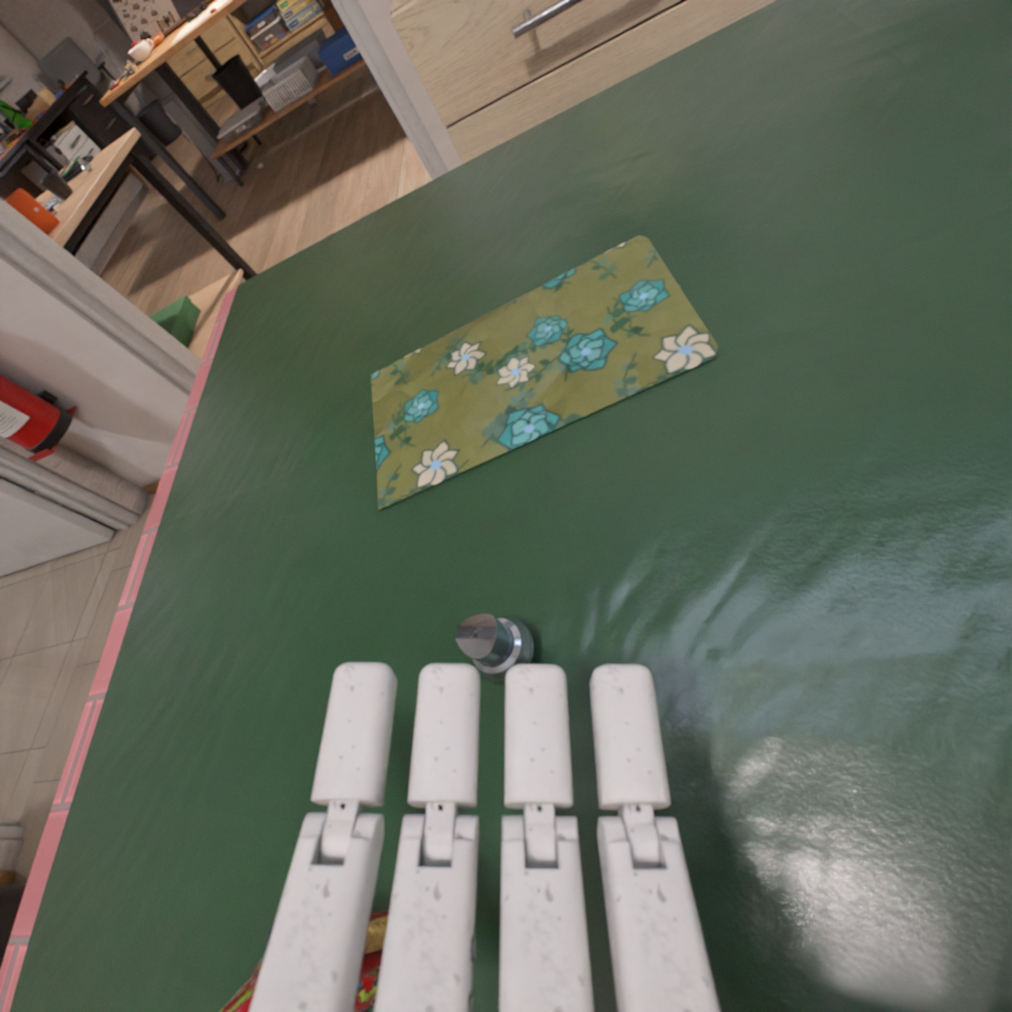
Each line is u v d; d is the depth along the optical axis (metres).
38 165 4.393
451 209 0.533
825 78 0.393
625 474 0.302
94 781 0.362
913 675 0.205
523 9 0.660
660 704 0.238
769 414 0.283
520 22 0.670
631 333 0.350
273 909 0.267
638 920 0.094
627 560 0.277
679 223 0.383
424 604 0.317
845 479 0.250
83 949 0.302
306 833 0.107
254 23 4.775
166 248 3.511
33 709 1.715
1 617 2.090
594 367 0.349
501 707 0.268
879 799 0.192
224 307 0.658
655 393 0.320
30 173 4.442
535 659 0.273
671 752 0.227
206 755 0.332
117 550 1.959
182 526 0.464
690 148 0.420
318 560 0.373
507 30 0.677
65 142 4.379
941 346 0.261
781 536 0.250
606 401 0.331
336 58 2.944
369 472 0.394
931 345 0.263
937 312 0.270
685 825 0.213
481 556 0.317
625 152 0.455
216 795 0.314
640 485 0.295
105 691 0.404
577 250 0.417
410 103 1.029
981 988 0.160
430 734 0.117
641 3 0.658
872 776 0.196
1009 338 0.249
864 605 0.223
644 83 0.497
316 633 0.342
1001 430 0.232
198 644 0.383
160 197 4.262
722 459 0.282
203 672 0.368
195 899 0.287
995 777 0.182
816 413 0.272
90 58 5.164
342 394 0.457
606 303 0.373
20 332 1.419
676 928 0.093
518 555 0.306
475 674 0.126
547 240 0.440
